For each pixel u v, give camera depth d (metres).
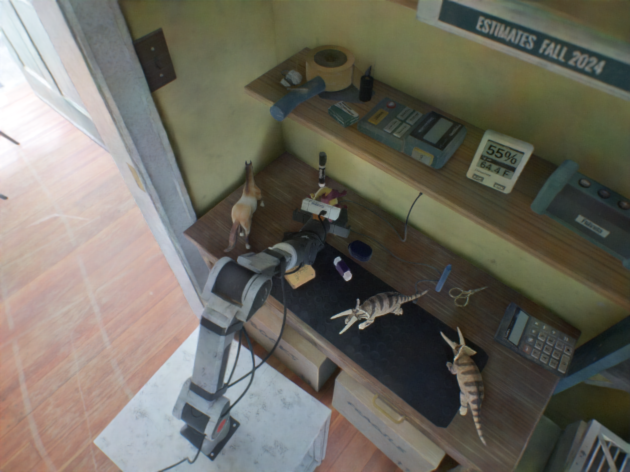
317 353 1.398
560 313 1.046
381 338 0.984
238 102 1.118
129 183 1.092
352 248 1.104
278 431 0.891
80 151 2.420
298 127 1.280
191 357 0.985
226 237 1.159
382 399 0.997
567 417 1.312
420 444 1.204
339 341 0.980
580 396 1.202
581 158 0.761
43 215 2.140
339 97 0.914
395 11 0.820
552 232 0.703
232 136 1.173
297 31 1.028
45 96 2.573
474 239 1.083
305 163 1.329
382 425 1.286
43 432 1.535
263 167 1.377
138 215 2.142
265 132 1.283
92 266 1.961
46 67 2.179
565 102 0.717
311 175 1.299
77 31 0.695
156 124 0.915
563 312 1.036
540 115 0.761
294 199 1.241
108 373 1.667
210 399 0.742
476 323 1.012
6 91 2.761
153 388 0.942
